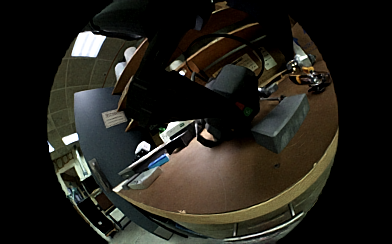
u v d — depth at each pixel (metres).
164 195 0.116
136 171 0.350
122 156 0.699
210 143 0.192
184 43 0.528
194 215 0.059
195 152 0.260
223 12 0.269
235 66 0.103
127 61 0.623
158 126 0.832
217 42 0.362
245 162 0.092
